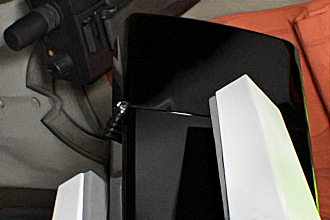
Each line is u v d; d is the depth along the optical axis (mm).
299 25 375
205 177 119
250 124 108
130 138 118
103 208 128
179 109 124
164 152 118
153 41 129
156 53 128
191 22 134
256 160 102
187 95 126
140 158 116
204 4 464
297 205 98
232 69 132
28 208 747
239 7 448
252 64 134
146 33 129
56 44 379
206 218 115
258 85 132
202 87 128
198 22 135
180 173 118
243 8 446
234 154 106
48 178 690
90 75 374
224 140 110
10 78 636
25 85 630
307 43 378
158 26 131
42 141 656
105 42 370
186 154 120
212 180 119
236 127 110
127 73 125
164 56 128
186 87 126
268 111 115
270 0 430
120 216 114
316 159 466
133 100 122
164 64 127
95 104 594
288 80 135
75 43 367
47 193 729
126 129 119
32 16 351
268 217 93
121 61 129
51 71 374
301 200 101
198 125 123
